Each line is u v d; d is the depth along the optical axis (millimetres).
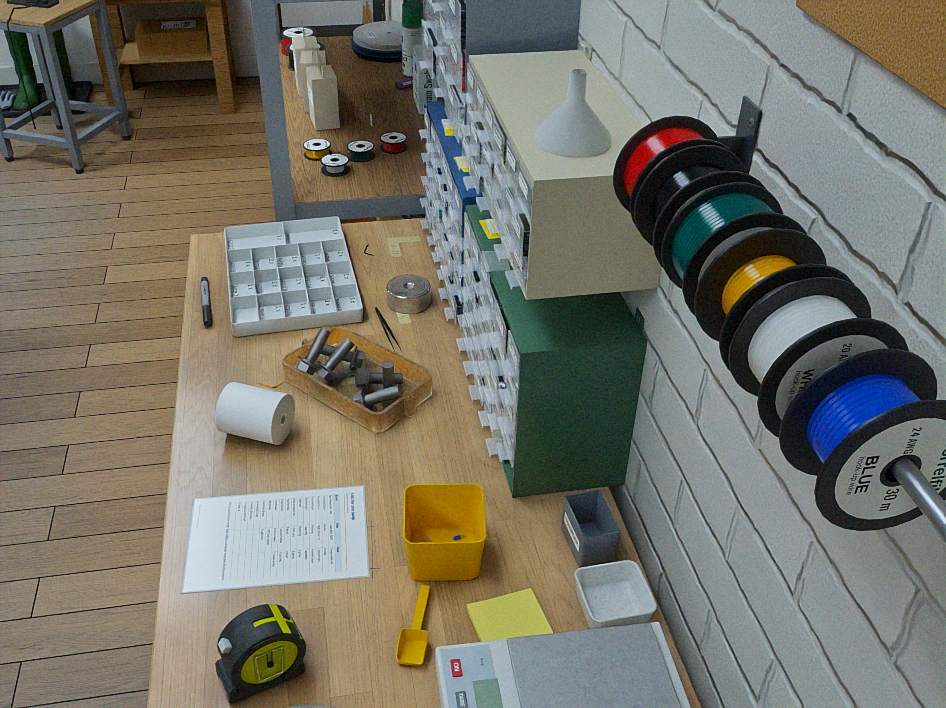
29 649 2066
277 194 1743
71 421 2657
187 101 4451
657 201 722
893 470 498
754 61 774
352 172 1864
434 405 1340
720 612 953
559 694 913
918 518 615
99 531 2338
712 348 910
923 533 612
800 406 522
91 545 2302
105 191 3734
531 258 985
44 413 2682
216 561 1109
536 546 1137
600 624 1015
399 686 983
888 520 526
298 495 1196
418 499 1128
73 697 1976
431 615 1055
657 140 747
